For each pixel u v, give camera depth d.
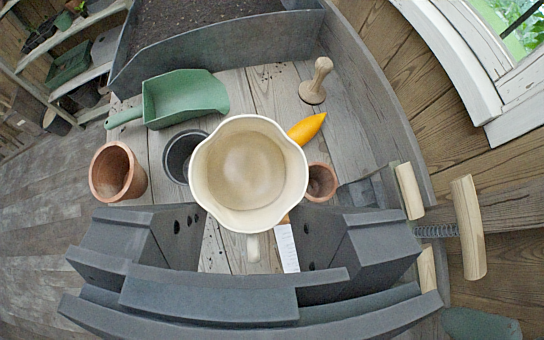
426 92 0.272
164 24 0.504
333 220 0.073
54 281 0.892
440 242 0.275
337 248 0.067
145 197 0.379
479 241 0.126
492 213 0.145
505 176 0.154
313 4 0.375
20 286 0.754
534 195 0.089
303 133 0.401
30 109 0.920
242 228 0.126
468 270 0.130
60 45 0.771
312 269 0.090
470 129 0.204
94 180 0.291
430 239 0.296
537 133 0.099
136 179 0.308
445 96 0.235
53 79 0.745
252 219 0.143
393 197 0.400
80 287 0.940
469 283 0.209
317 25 0.389
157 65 0.378
